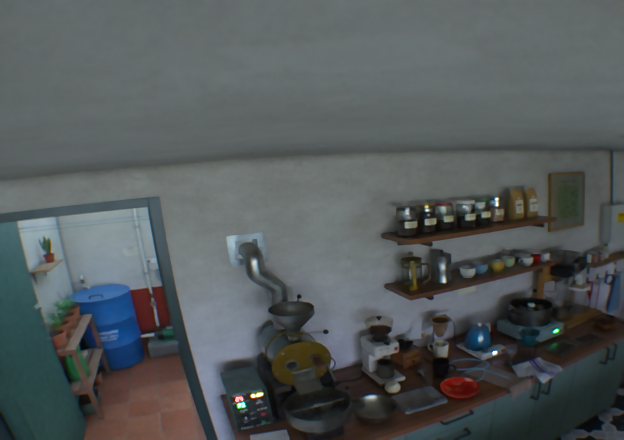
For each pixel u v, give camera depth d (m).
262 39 0.177
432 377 1.827
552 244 2.491
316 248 1.837
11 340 1.751
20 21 0.114
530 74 0.269
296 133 0.690
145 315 4.038
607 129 0.770
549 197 2.397
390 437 1.409
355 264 1.929
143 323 4.040
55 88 0.213
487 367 1.862
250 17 0.147
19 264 2.103
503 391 1.626
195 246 1.625
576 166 2.485
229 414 1.593
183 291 1.632
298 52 0.205
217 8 0.134
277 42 0.184
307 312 1.562
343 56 0.218
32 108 0.255
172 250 1.590
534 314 2.049
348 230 1.885
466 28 0.171
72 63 0.172
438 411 1.533
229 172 1.632
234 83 0.268
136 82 0.232
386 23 0.164
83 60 0.171
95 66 0.184
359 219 1.899
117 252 3.841
